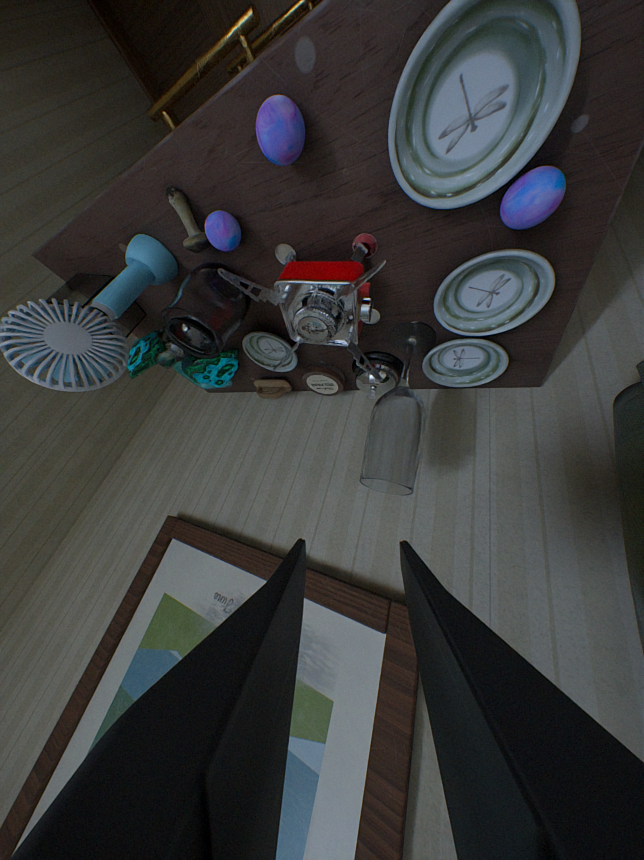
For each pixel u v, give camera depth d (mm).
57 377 271
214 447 589
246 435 567
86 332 273
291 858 231
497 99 159
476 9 133
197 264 342
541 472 315
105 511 629
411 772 236
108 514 618
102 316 295
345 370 455
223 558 406
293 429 519
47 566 608
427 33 138
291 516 420
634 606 214
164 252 329
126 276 310
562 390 354
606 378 340
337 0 149
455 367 365
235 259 319
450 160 187
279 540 407
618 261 422
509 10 132
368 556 344
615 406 252
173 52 704
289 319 312
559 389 356
